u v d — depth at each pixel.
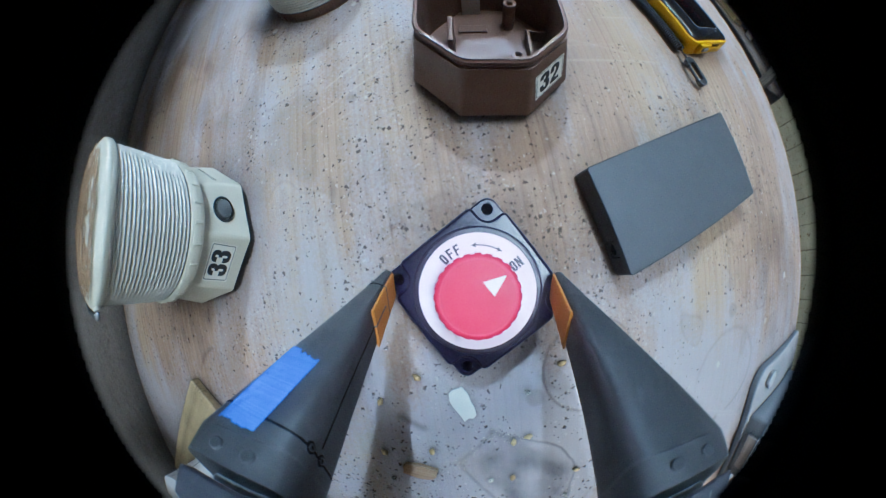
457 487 0.182
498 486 0.179
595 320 0.110
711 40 0.149
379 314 0.133
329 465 0.075
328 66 0.204
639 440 0.058
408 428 0.187
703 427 0.052
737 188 0.148
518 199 0.187
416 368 0.189
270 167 0.205
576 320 0.115
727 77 0.169
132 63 0.201
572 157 0.184
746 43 0.713
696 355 0.168
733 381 0.160
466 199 0.190
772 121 0.159
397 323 0.191
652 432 0.058
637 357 0.086
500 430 0.181
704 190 0.152
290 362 0.091
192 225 0.143
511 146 0.188
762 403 0.137
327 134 0.201
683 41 0.164
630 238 0.157
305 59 0.207
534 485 0.176
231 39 0.220
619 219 0.158
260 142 0.207
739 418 0.154
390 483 0.187
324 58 0.205
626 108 0.181
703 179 0.152
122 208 0.090
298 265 0.199
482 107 0.173
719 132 0.151
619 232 0.158
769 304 0.158
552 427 0.178
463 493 0.181
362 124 0.199
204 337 0.207
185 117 0.220
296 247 0.200
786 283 0.154
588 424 0.086
